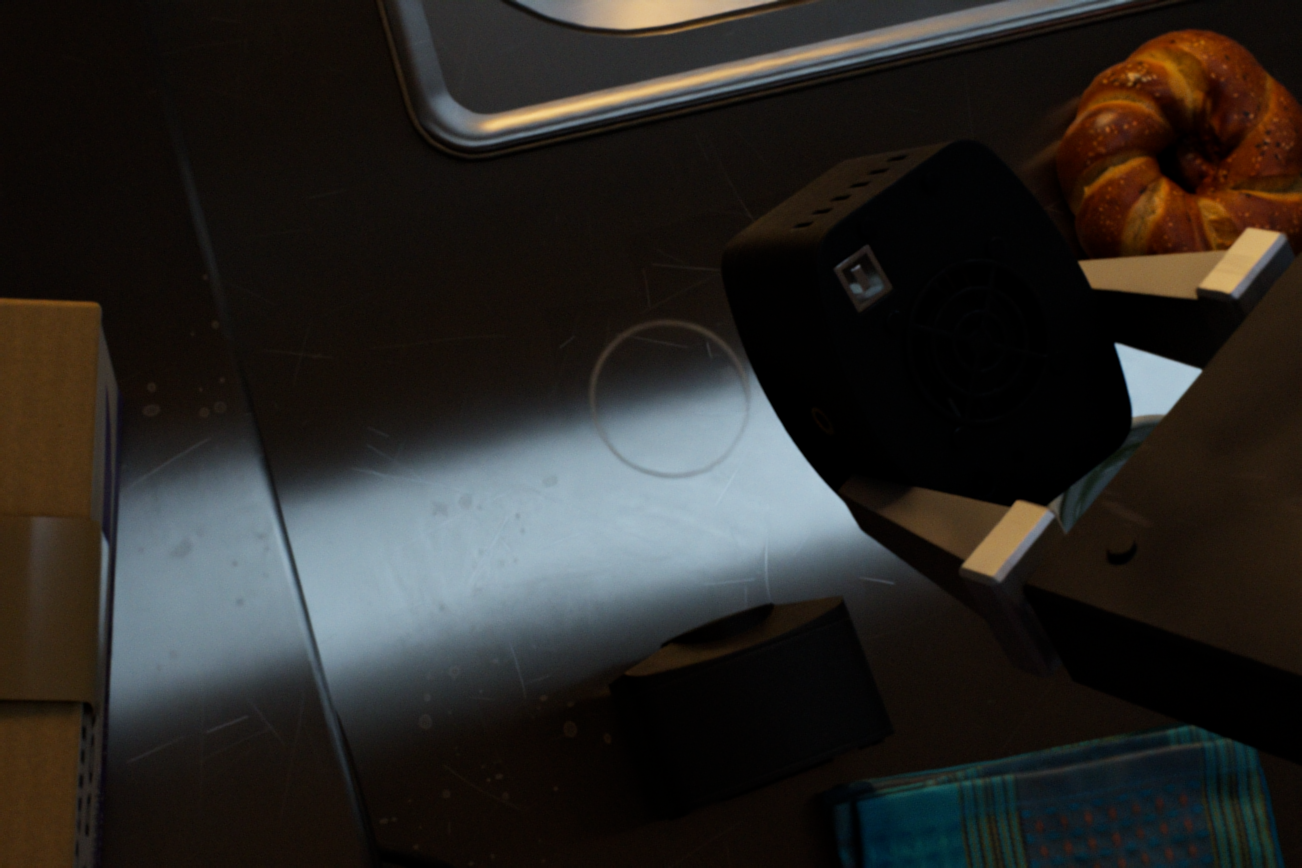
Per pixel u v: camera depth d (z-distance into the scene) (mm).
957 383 568
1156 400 968
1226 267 552
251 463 760
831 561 934
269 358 917
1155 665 493
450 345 928
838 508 939
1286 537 484
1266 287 550
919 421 560
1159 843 916
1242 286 546
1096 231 953
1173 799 919
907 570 938
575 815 900
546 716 905
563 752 904
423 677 901
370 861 742
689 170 957
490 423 925
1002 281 578
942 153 561
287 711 746
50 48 777
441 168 942
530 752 902
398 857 806
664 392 938
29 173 768
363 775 891
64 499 637
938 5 986
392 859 805
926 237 560
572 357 935
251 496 758
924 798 901
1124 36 998
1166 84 962
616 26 1166
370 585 905
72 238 765
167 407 759
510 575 914
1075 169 960
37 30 777
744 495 934
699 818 907
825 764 918
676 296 946
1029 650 527
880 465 567
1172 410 527
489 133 944
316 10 947
